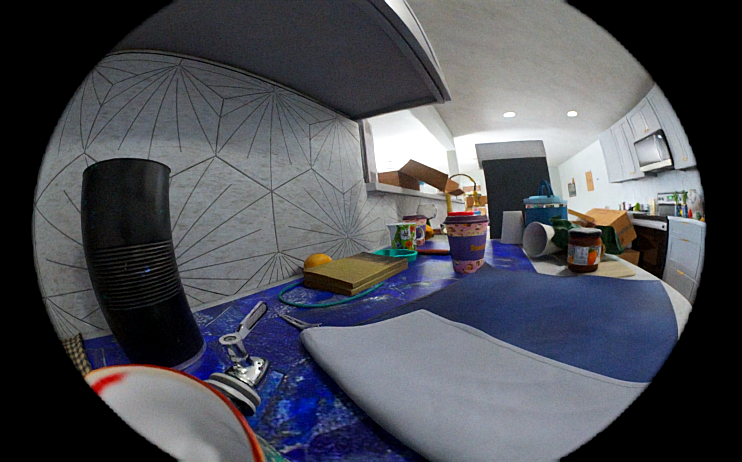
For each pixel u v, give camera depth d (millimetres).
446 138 2684
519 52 924
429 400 87
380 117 2513
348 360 136
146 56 113
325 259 434
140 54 96
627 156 1402
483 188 6560
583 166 3430
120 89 110
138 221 107
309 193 509
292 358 156
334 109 613
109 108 110
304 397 106
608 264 252
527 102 1789
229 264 330
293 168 466
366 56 343
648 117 588
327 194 566
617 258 273
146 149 197
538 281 269
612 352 72
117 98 115
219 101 290
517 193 688
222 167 320
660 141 546
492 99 1874
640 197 1500
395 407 83
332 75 413
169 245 143
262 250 393
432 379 112
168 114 213
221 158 317
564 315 158
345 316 245
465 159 5016
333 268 386
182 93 221
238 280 342
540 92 1488
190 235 273
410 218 730
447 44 1022
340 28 239
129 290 93
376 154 4371
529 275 303
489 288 281
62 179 68
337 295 321
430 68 374
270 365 121
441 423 65
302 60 333
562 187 5201
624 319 102
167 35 101
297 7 160
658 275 738
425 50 317
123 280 90
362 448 59
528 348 128
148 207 116
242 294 335
